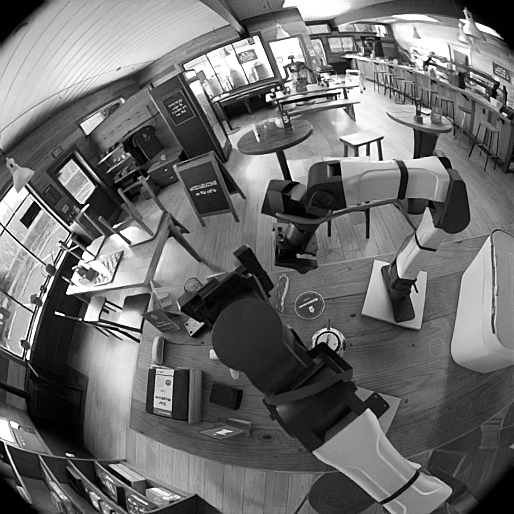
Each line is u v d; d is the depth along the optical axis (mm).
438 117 968
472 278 387
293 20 3023
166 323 753
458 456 241
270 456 422
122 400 1720
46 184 2386
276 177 2951
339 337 524
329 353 196
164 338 782
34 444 479
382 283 593
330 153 2899
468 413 244
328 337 520
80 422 1618
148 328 840
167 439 522
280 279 749
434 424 294
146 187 1751
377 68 4257
